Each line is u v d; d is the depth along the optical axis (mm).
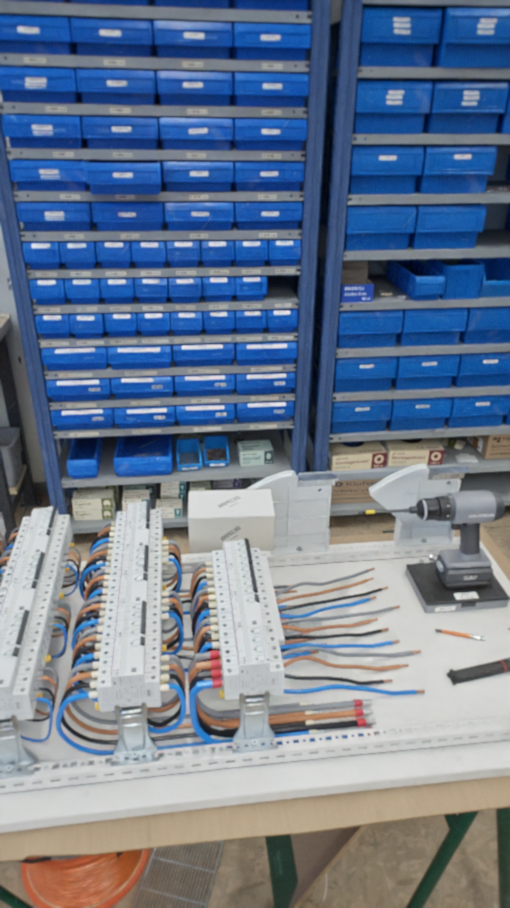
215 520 1188
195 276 2535
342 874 1647
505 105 2157
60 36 1910
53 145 2055
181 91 2010
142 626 958
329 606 1242
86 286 2261
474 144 2368
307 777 961
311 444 2922
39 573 1066
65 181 2111
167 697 1083
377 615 1260
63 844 897
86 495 2769
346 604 1266
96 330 2329
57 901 1557
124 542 1147
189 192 2162
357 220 2276
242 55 1996
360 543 1461
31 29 1894
